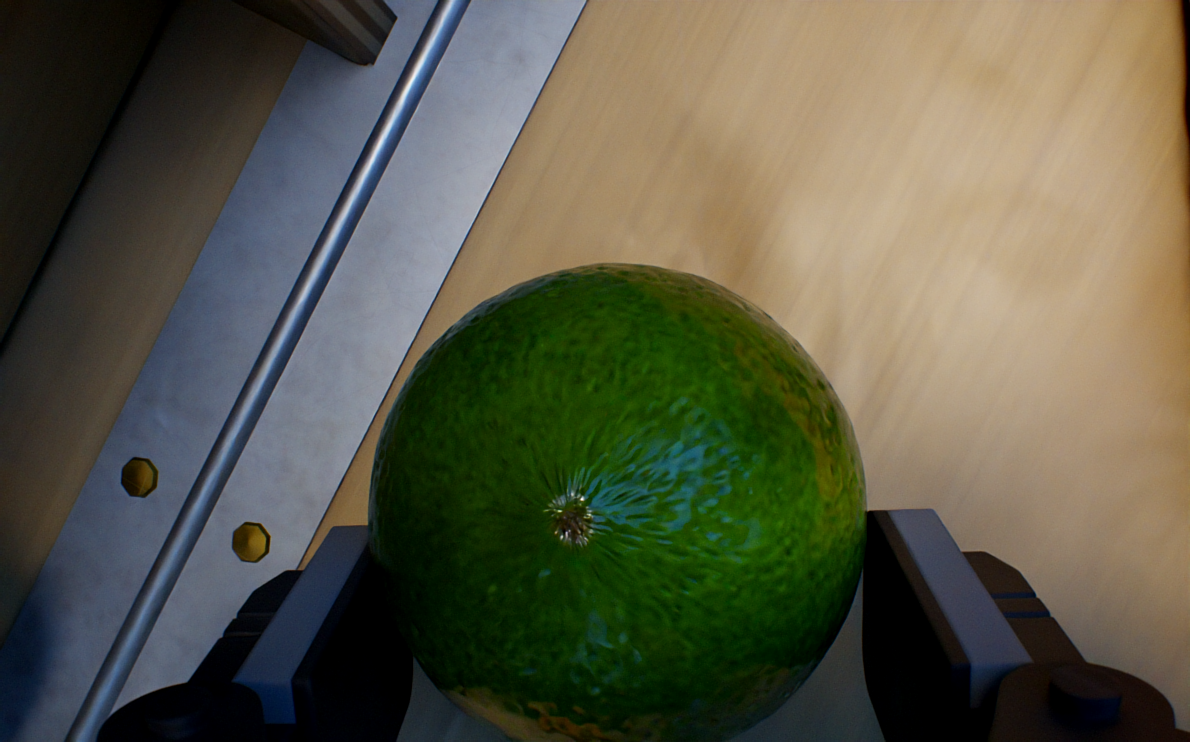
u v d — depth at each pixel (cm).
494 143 16.0
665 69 15.8
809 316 15.4
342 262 16.2
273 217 16.4
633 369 10.3
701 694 10.4
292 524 16.2
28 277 16.6
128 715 9.0
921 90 15.3
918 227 15.2
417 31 16.2
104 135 16.9
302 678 9.7
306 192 16.3
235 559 16.3
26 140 15.2
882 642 12.3
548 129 16.0
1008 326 15.0
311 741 9.8
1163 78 14.8
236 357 16.4
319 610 10.9
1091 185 14.9
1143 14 14.9
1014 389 14.9
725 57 15.6
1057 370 14.9
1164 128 14.8
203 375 16.5
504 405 10.3
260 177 16.5
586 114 15.9
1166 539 14.6
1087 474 14.8
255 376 16.2
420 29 16.2
